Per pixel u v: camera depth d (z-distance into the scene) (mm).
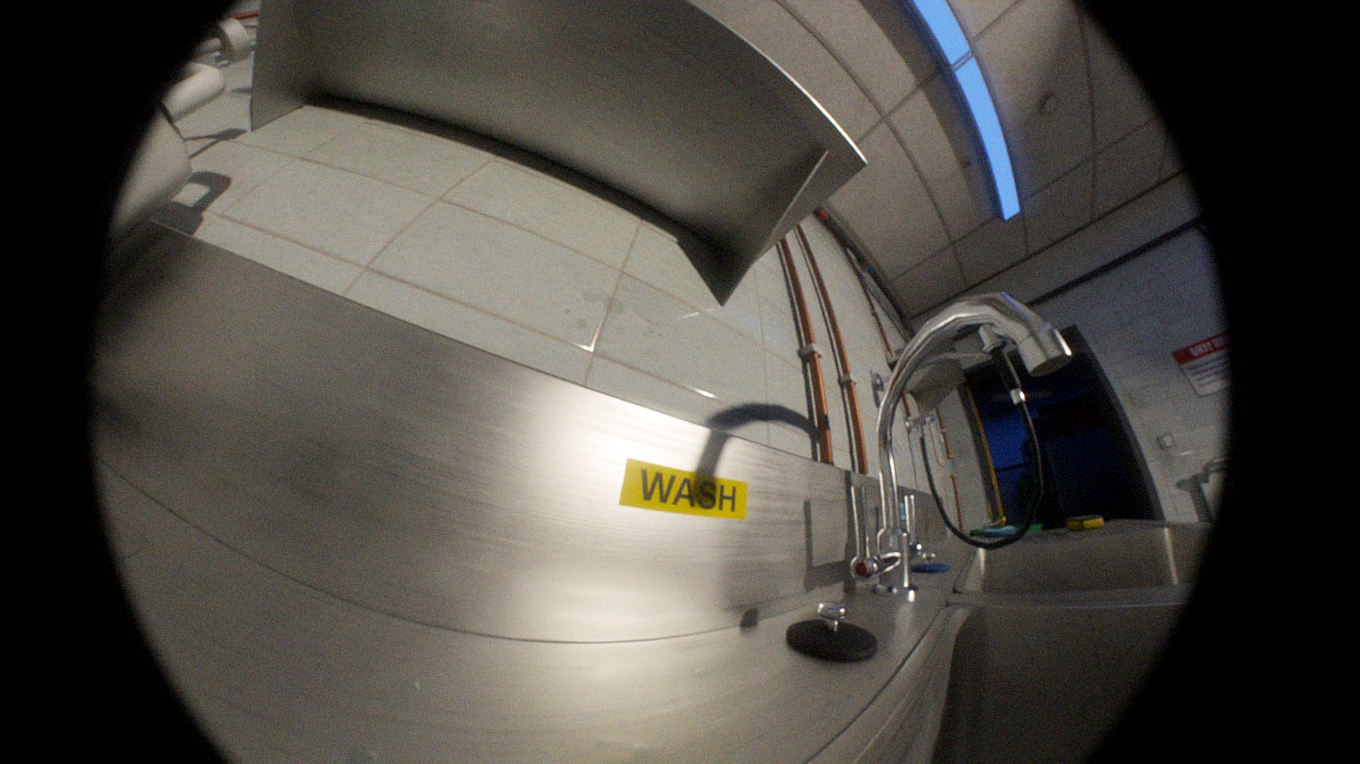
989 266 1236
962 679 89
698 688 86
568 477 153
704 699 78
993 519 986
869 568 180
